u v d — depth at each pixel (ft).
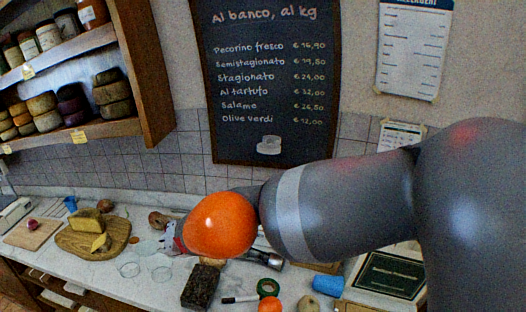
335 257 0.764
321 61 1.548
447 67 0.743
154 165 3.752
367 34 1.116
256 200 1.400
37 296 6.037
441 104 0.964
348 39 1.269
